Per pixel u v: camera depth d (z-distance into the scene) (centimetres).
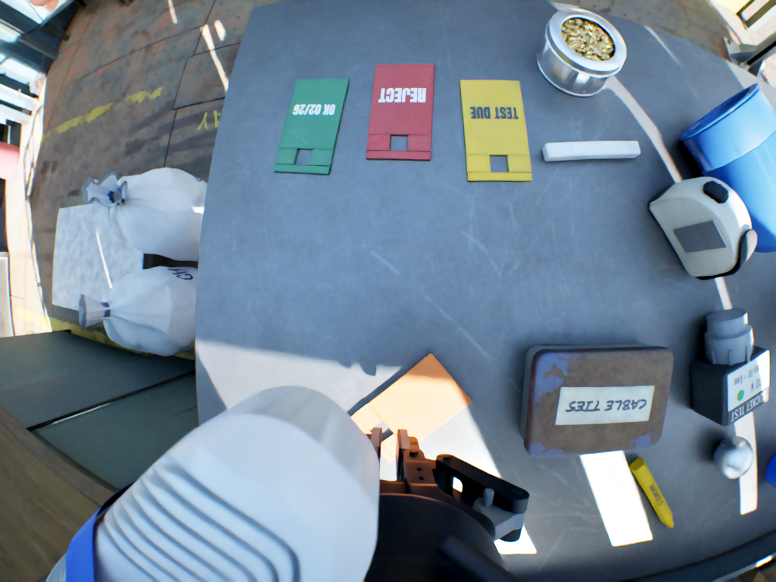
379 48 23.8
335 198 24.4
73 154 124.1
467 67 23.1
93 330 122.9
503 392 23.5
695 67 20.5
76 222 106.9
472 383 23.7
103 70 121.7
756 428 20.7
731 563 18.5
